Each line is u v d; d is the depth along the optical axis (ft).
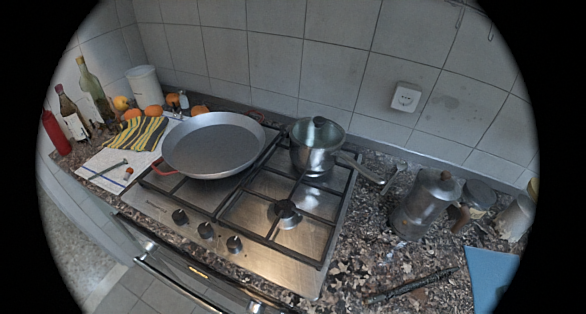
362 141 2.546
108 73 2.703
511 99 1.634
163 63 3.108
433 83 1.889
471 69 1.670
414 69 1.888
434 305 1.360
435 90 1.919
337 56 2.106
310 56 2.215
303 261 1.560
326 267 1.535
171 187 1.982
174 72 3.138
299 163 2.026
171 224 1.711
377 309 1.353
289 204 1.809
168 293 3.858
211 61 2.749
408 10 1.613
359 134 2.540
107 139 2.472
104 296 3.636
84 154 2.264
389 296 1.368
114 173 2.078
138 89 2.730
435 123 2.110
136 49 2.956
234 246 1.527
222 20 2.322
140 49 3.015
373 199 2.023
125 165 2.167
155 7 2.518
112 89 2.842
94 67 2.489
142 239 1.994
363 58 2.019
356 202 1.989
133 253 4.141
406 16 1.648
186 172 1.941
